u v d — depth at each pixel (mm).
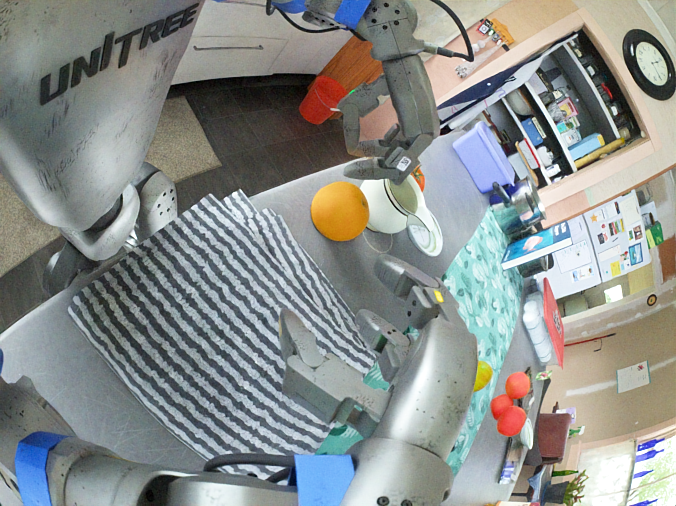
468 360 122
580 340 2257
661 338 1203
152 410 155
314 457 82
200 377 184
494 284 635
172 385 166
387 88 233
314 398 129
